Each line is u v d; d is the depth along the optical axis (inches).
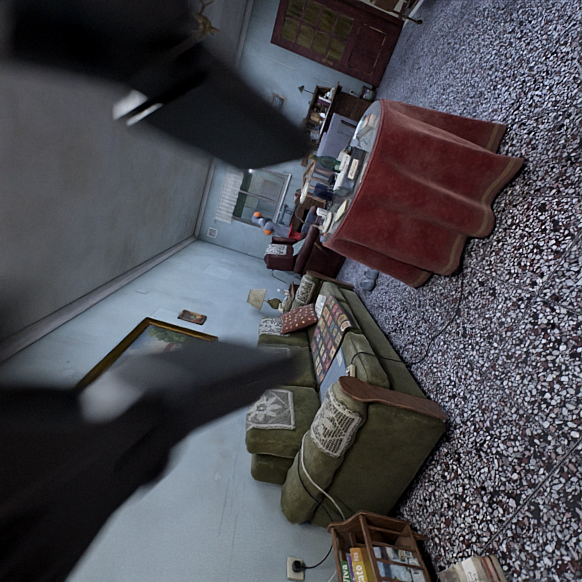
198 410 2.10
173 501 57.24
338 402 49.40
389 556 49.22
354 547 50.87
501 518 41.08
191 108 2.42
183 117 2.57
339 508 54.30
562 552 33.73
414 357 71.59
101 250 109.68
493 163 55.20
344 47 191.53
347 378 53.11
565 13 57.98
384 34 187.63
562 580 32.95
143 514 53.69
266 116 2.59
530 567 36.24
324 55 193.81
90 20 2.02
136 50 2.02
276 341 101.83
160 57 2.04
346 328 75.21
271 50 202.05
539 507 37.16
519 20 71.65
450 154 55.52
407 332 77.90
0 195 63.42
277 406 70.82
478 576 37.64
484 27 86.89
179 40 2.02
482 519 43.57
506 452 43.05
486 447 46.27
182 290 146.23
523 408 42.58
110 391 2.20
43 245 79.95
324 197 81.27
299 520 57.08
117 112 93.80
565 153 48.56
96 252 106.74
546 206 48.90
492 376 49.04
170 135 2.91
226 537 54.56
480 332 54.28
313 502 55.30
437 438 51.61
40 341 84.34
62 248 87.88
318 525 59.09
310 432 56.11
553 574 33.90
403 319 81.81
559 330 41.05
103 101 85.90
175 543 51.29
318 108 213.94
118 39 2.02
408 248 62.24
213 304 143.19
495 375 48.56
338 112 199.51
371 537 53.82
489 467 44.84
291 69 206.04
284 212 229.62
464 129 63.33
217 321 129.08
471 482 46.96
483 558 39.48
